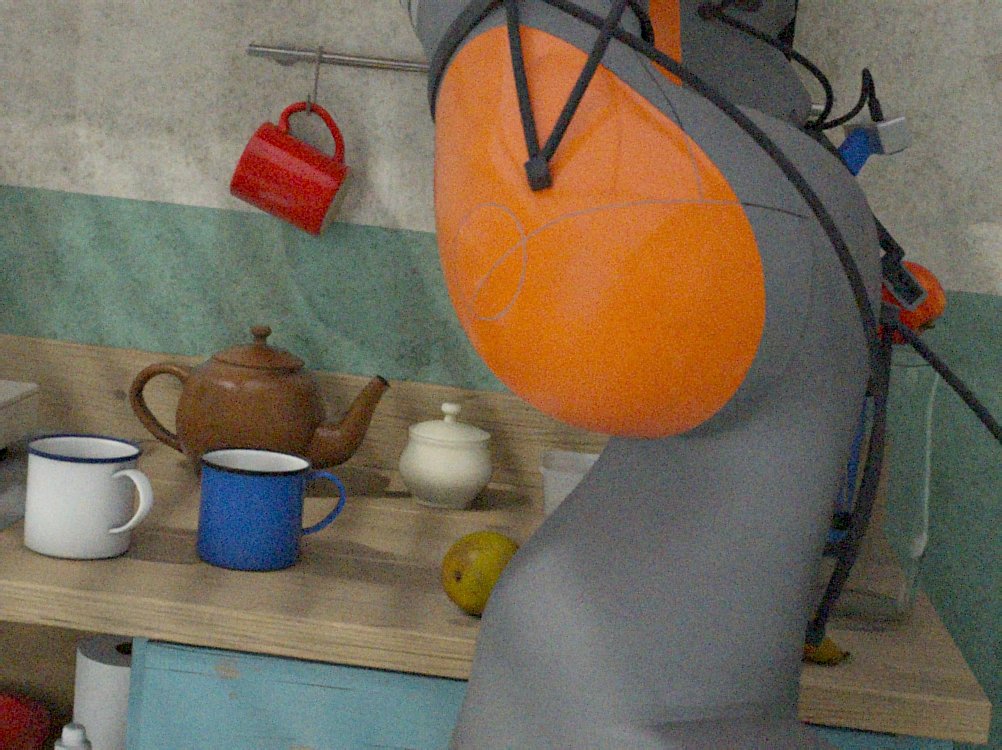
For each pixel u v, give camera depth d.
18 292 1.769
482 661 0.896
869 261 0.865
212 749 1.263
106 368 1.755
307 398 1.578
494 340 0.812
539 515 1.621
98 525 1.313
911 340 0.912
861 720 1.211
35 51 1.731
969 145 1.675
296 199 1.632
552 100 0.820
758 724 0.840
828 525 0.896
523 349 0.800
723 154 0.813
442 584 1.355
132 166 1.740
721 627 0.846
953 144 1.676
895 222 1.691
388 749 1.253
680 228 0.787
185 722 1.262
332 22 1.704
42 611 1.245
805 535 0.877
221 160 1.733
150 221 1.747
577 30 0.854
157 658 1.256
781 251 0.809
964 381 1.709
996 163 1.676
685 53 1.342
